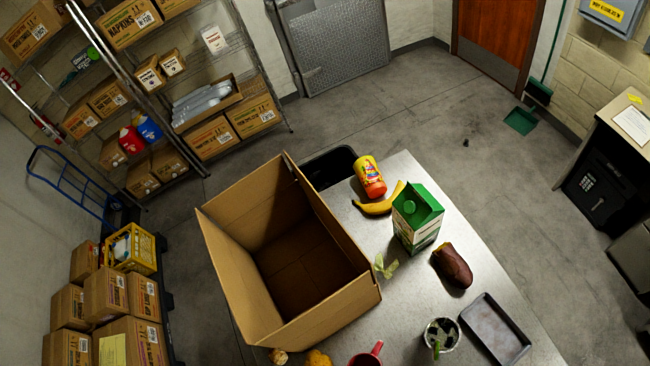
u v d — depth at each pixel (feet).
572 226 4.675
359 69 8.875
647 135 2.769
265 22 6.850
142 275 5.949
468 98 7.435
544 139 6.024
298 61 7.837
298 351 2.083
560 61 4.939
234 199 2.225
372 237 2.708
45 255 5.054
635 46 2.950
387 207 2.735
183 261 6.644
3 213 4.121
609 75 3.832
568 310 3.858
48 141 6.053
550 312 3.974
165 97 7.020
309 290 2.544
